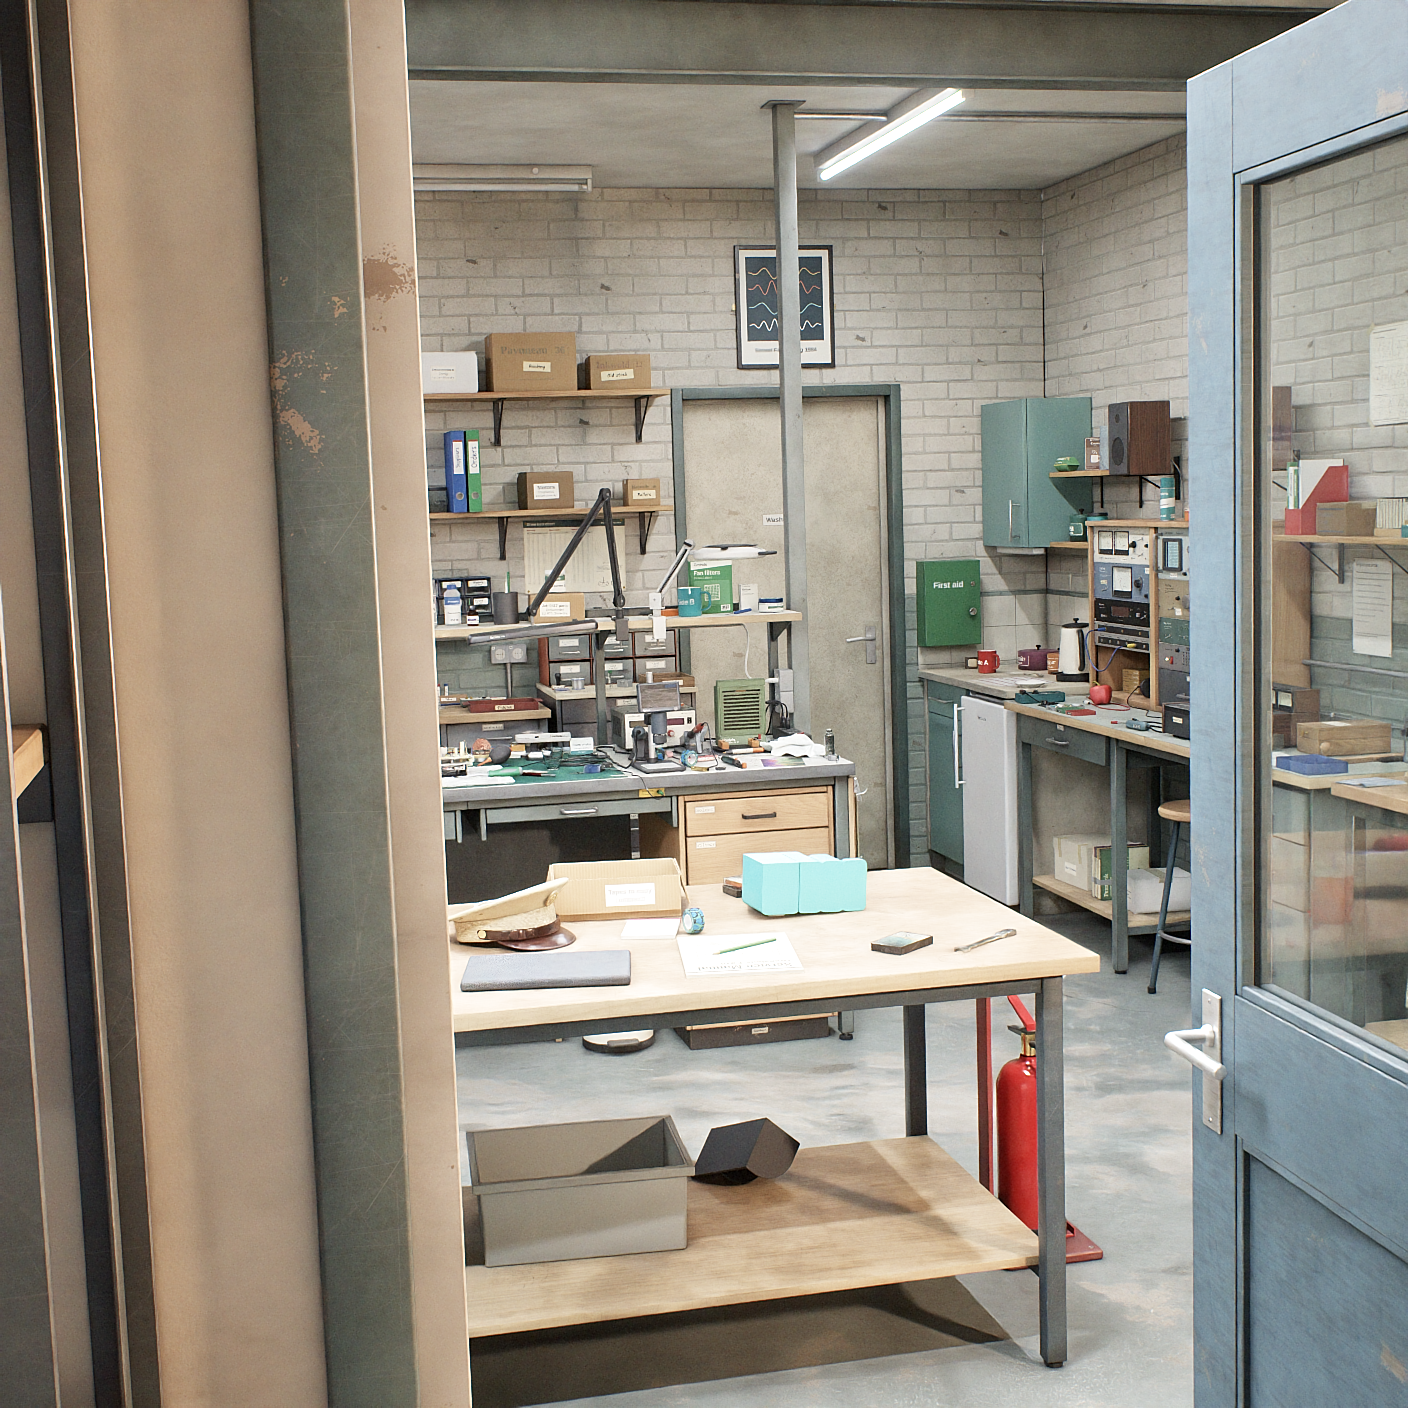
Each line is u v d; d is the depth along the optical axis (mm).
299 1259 945
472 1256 3722
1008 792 7391
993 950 3565
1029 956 3510
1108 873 6835
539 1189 3657
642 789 5613
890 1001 3477
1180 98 6337
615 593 6055
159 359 888
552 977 3392
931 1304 3928
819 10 4921
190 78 879
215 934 920
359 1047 929
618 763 5831
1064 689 7371
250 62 884
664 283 7872
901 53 4981
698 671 8157
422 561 969
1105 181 7601
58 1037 909
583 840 6289
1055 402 7797
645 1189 3690
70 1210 918
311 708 908
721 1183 4072
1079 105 6398
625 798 5608
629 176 7515
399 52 942
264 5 872
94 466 880
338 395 896
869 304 8080
